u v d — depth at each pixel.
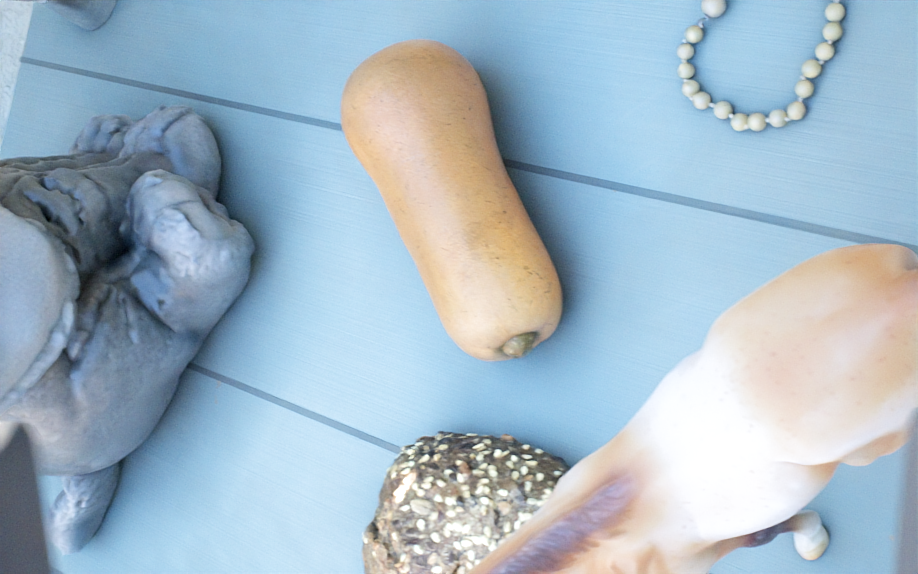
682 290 0.525
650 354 0.531
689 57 0.531
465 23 0.606
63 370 0.625
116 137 0.708
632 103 0.548
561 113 0.569
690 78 0.533
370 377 0.618
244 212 0.681
